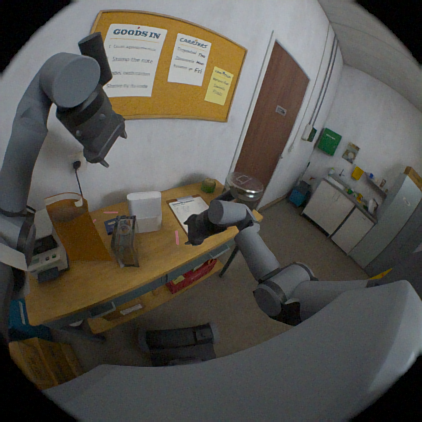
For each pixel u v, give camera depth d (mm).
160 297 1022
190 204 885
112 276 464
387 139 1324
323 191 2273
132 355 706
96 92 133
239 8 309
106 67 120
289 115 1321
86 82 91
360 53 639
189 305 1188
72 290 354
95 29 138
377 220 1653
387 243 1473
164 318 1041
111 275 466
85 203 330
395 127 1076
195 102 675
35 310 200
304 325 61
